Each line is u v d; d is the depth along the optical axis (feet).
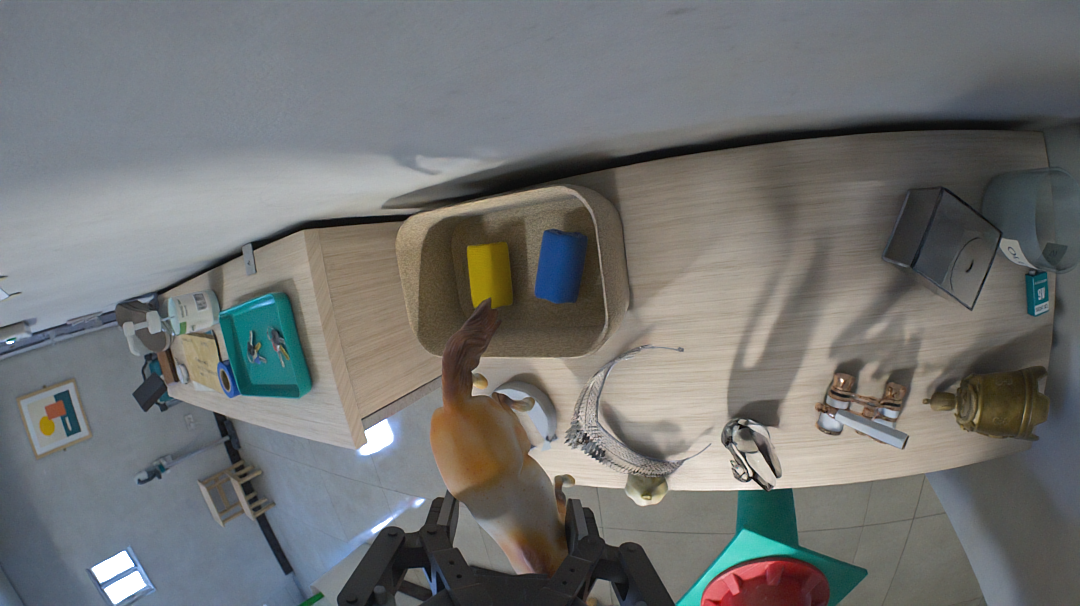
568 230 1.462
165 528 6.892
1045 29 0.189
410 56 0.426
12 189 0.232
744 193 1.213
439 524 0.620
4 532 2.464
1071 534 0.474
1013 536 0.898
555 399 1.642
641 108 0.810
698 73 0.615
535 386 1.668
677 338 1.398
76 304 1.459
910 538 3.213
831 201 1.098
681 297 1.366
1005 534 0.974
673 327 1.397
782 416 1.288
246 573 8.672
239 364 1.746
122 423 6.525
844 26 0.397
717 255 1.290
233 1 0.218
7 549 2.350
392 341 1.769
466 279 1.677
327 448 7.087
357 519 7.270
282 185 0.840
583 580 0.506
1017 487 0.981
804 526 3.800
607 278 1.137
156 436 7.347
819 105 0.825
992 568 0.987
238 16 0.240
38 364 4.567
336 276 1.521
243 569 8.631
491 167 1.223
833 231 1.114
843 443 1.203
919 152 0.927
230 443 9.323
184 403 8.275
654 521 4.572
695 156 1.253
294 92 0.426
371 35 0.355
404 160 0.922
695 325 1.364
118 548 5.447
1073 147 0.562
